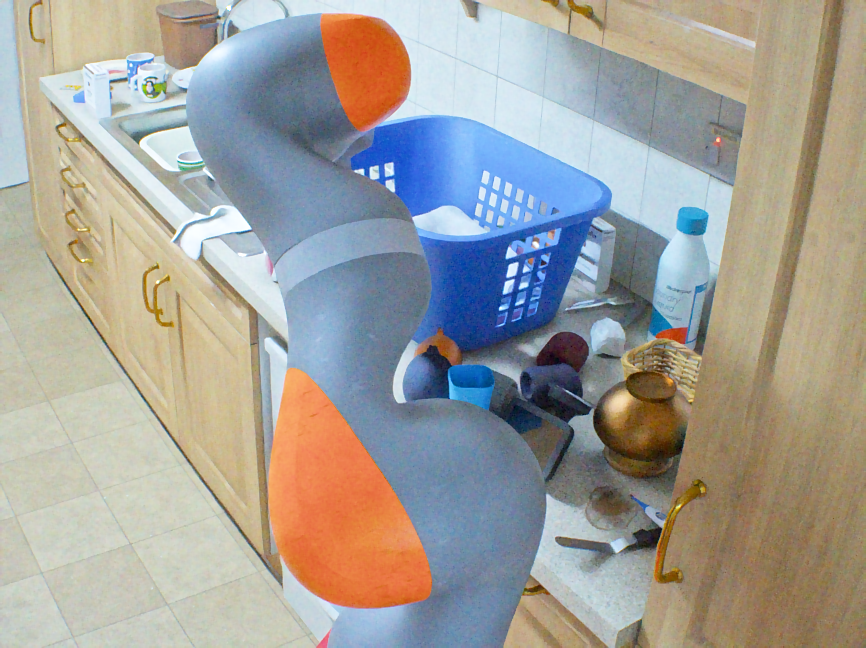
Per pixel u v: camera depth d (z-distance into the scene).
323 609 2.107
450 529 0.829
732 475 1.047
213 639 2.338
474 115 2.267
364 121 1.003
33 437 2.963
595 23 1.419
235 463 2.376
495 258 1.654
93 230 3.000
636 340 1.821
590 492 1.451
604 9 1.396
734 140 1.656
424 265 0.942
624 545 1.345
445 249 1.587
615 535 1.373
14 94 4.387
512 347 1.782
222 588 2.489
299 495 0.832
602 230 1.902
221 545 2.625
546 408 1.628
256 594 2.479
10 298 3.677
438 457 0.841
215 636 2.346
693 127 1.743
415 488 0.825
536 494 0.887
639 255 1.941
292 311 0.921
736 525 1.066
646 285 1.945
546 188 1.904
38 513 2.671
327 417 0.848
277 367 2.097
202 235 2.096
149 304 2.653
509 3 1.564
